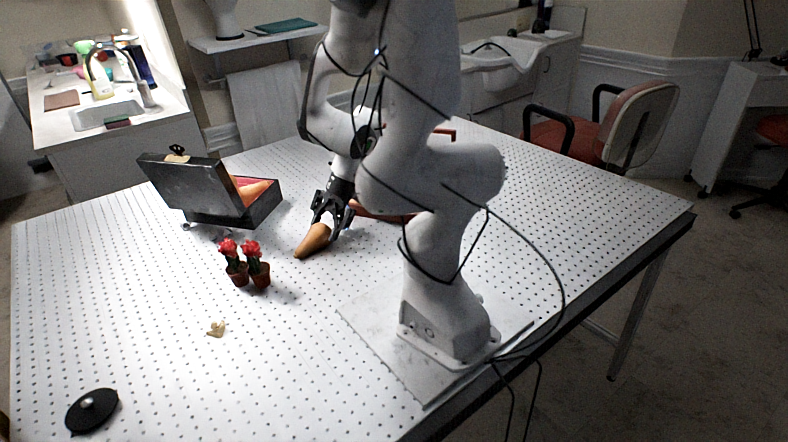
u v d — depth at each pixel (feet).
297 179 4.796
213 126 6.545
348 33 2.468
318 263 3.548
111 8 9.209
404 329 2.828
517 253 3.517
